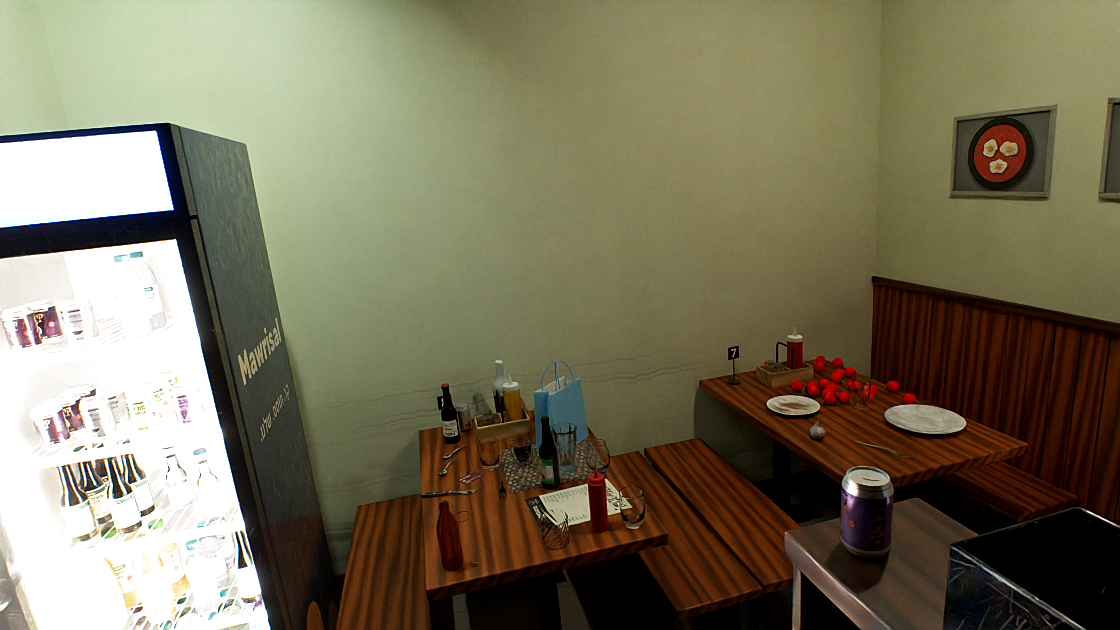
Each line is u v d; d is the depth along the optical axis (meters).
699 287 2.840
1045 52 2.094
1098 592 0.659
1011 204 2.304
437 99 2.386
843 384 2.686
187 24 2.126
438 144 2.422
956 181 2.524
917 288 2.787
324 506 2.613
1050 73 2.089
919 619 0.708
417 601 1.964
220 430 1.543
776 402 2.525
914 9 2.603
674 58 2.586
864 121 2.875
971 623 0.619
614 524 1.789
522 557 1.672
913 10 2.609
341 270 2.430
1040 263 2.225
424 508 1.974
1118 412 2.017
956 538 0.847
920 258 2.774
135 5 2.075
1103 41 1.910
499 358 2.670
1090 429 2.116
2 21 1.801
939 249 2.664
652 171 2.666
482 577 1.606
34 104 1.917
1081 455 2.159
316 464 2.567
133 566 1.614
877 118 2.889
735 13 2.610
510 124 2.475
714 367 2.950
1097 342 2.054
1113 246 1.973
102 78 2.096
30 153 1.227
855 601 0.758
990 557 0.648
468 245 2.535
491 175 2.499
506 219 2.552
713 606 1.845
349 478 2.615
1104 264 2.008
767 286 2.929
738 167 2.763
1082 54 1.978
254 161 2.271
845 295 3.053
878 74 2.842
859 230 2.994
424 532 1.836
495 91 2.434
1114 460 2.049
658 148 2.651
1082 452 2.154
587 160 2.585
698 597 1.866
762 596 1.985
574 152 2.564
